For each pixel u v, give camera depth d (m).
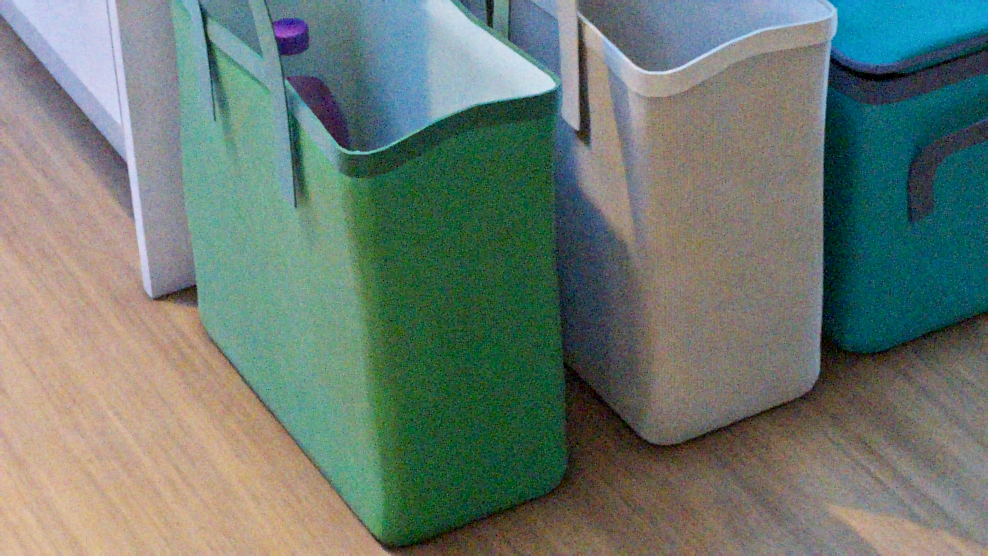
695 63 1.815
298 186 1.826
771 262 1.948
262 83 1.831
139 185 2.125
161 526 1.938
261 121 1.858
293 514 1.945
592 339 2.037
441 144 1.746
